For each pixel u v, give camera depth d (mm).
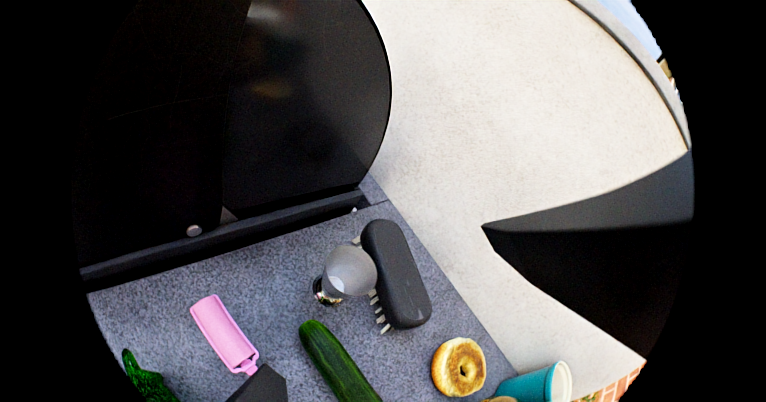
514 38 236
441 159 357
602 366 180
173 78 76
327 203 312
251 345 165
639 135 148
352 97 199
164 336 121
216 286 193
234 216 216
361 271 254
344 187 372
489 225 56
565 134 226
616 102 164
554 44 201
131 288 121
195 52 76
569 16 168
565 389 193
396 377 225
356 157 291
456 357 249
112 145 64
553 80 219
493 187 310
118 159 73
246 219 232
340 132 231
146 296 131
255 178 203
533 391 196
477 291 352
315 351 182
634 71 127
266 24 98
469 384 230
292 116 174
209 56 84
